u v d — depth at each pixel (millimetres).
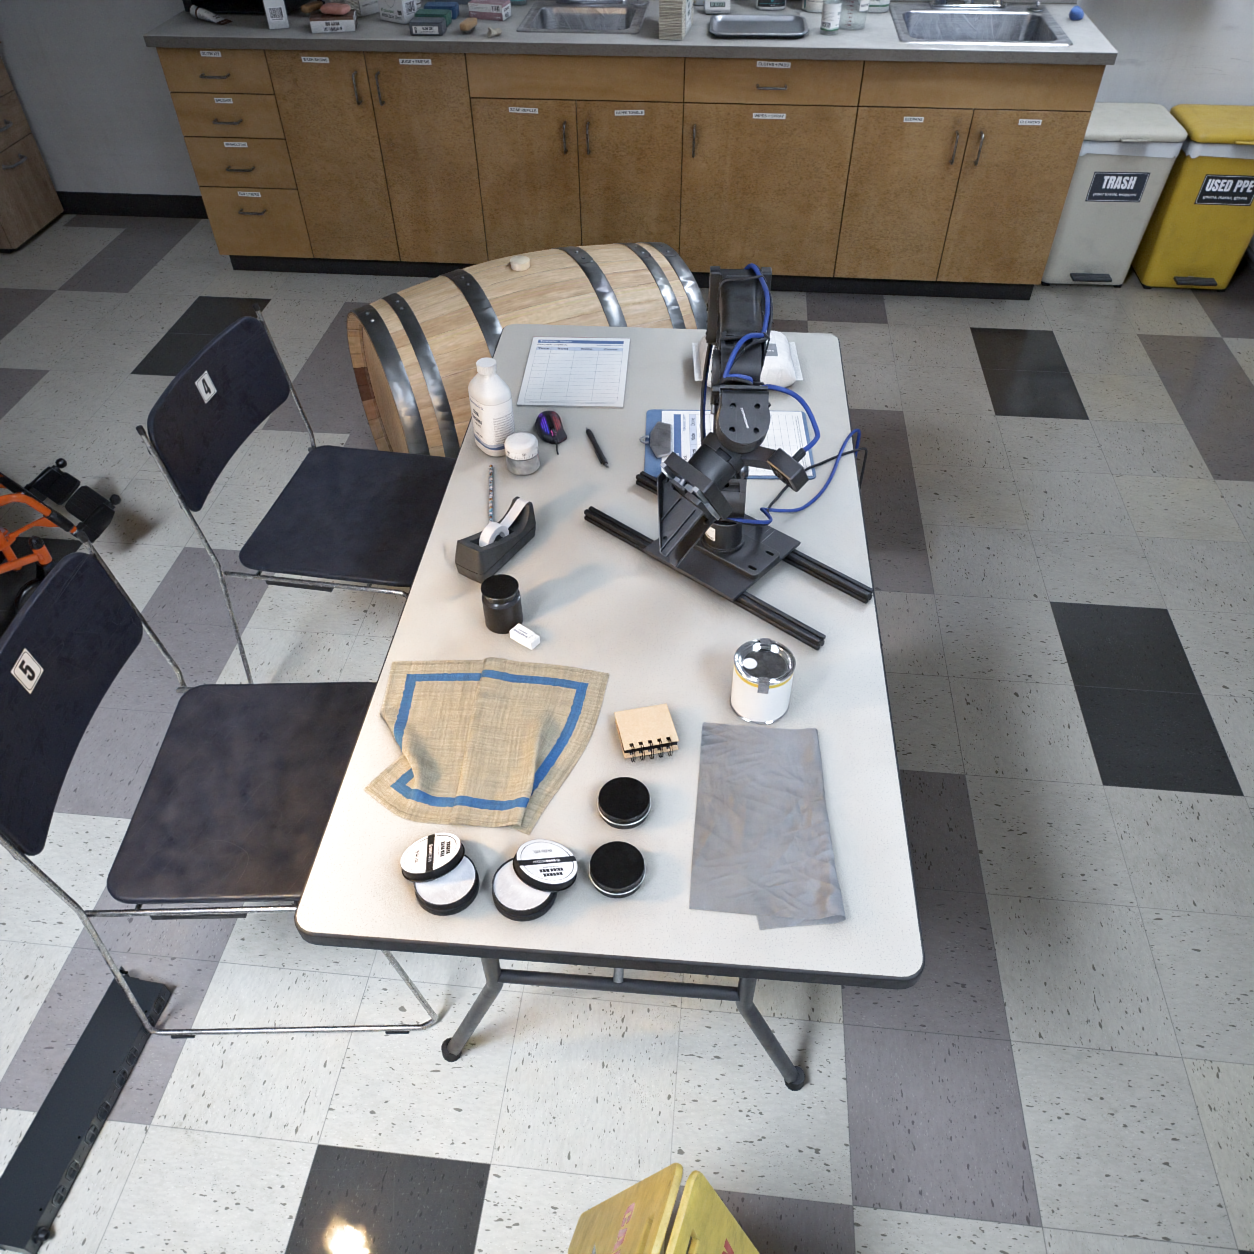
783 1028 1835
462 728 1399
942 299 3882
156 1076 1786
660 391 2033
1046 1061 1787
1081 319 3754
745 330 1250
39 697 1518
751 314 1291
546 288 2599
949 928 1975
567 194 3691
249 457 3167
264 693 1845
